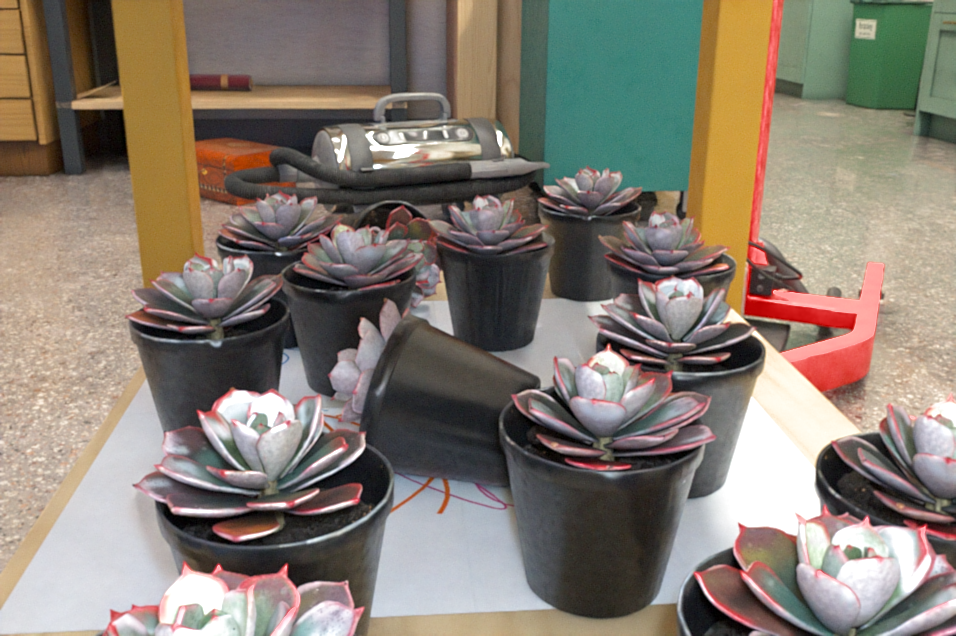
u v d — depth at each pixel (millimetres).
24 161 2905
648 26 2208
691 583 310
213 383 523
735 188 907
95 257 2057
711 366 540
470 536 477
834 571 275
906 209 2583
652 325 493
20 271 1952
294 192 2010
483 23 2690
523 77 2635
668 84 2255
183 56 856
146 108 838
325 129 2121
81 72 3207
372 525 346
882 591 267
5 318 1678
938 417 362
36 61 2808
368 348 509
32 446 1216
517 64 2768
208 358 515
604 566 399
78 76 3176
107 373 1446
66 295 1805
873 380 1447
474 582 440
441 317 792
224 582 260
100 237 2220
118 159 3207
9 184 2793
